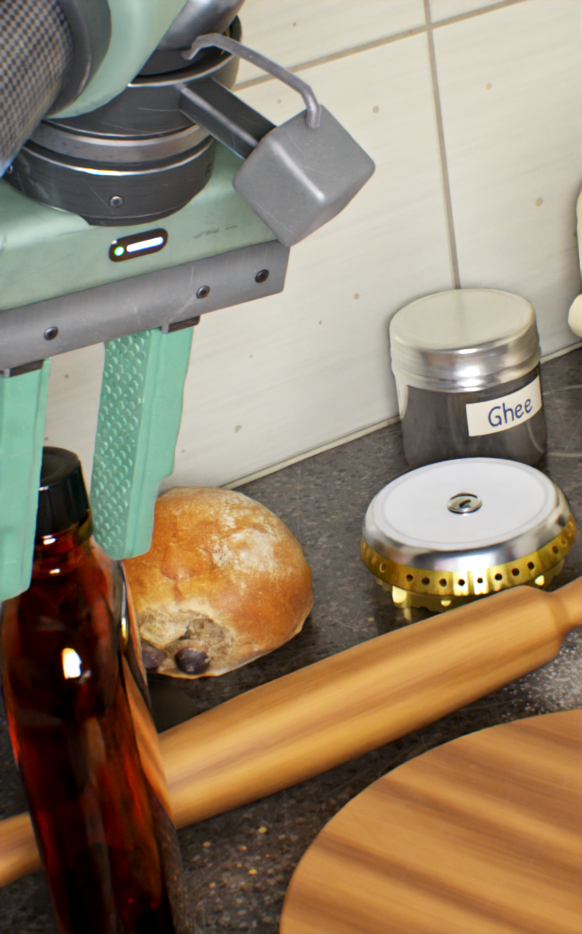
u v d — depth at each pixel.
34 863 0.873
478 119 1.183
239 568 1.001
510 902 0.782
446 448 1.131
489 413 1.120
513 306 1.140
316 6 1.109
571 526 1.056
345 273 1.168
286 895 0.801
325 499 1.144
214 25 0.601
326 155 0.581
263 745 0.903
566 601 0.978
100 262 0.641
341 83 1.131
